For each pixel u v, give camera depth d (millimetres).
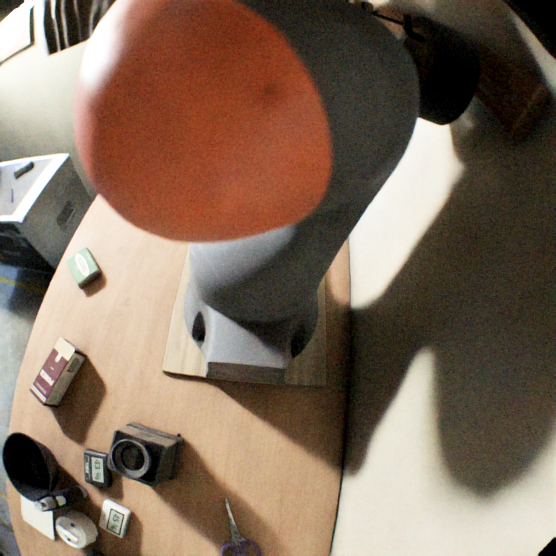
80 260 469
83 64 79
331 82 86
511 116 120
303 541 308
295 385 428
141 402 388
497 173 164
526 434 103
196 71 74
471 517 113
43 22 354
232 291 273
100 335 428
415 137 311
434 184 267
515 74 98
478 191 191
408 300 306
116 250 509
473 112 183
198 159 90
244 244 260
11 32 307
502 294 158
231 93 80
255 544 296
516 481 92
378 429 308
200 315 370
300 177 110
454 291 220
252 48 74
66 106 874
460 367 193
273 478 358
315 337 464
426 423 218
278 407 413
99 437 349
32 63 585
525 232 136
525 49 77
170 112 80
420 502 179
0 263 1206
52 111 880
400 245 345
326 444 391
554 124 87
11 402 968
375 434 312
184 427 381
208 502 329
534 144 115
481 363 168
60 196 1031
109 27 71
